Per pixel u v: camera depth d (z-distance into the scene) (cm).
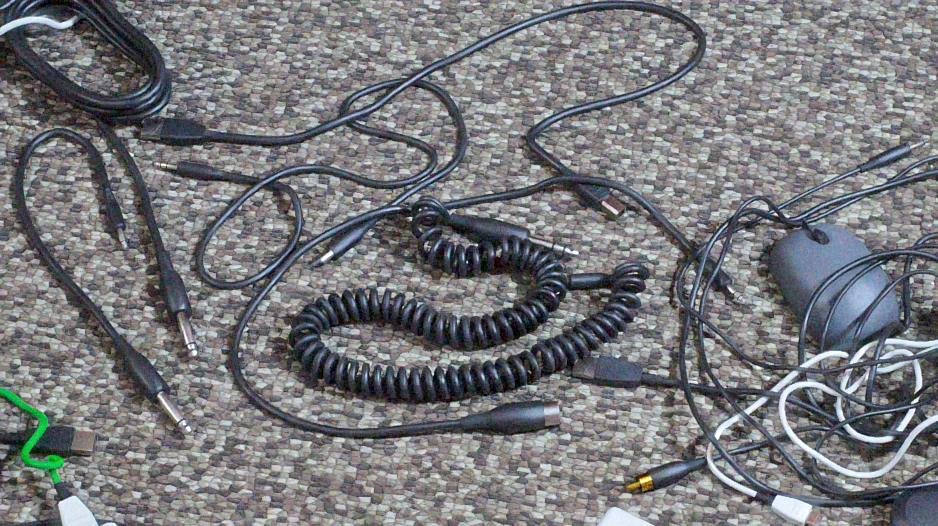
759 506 125.6
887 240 136.4
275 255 136.8
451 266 135.3
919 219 137.2
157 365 132.2
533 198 138.9
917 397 126.6
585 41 146.4
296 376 131.5
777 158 140.3
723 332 132.7
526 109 143.1
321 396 130.6
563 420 129.3
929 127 141.5
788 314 133.3
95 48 147.1
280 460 128.1
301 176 140.3
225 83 145.0
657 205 138.3
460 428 129.1
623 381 130.0
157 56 141.8
